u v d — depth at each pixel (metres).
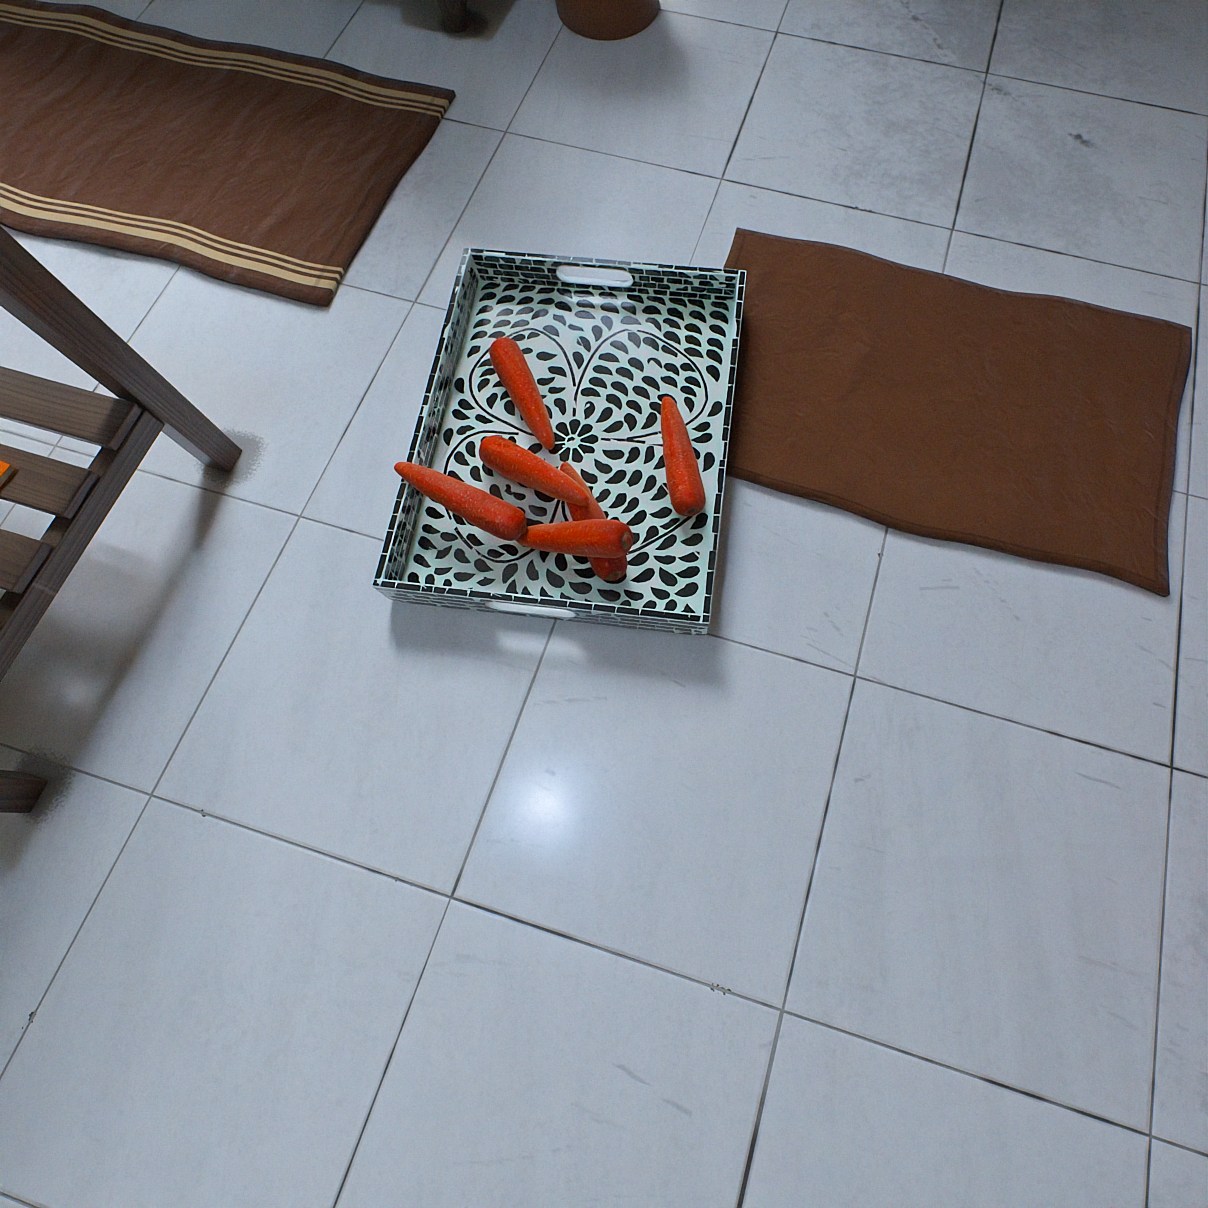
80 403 0.682
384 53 1.060
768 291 0.893
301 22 1.085
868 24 1.078
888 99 1.022
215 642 0.745
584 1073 0.610
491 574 0.761
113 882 0.664
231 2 1.102
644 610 0.698
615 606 0.700
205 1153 0.592
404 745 0.707
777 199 0.956
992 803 0.686
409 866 0.668
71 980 0.636
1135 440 0.814
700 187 0.964
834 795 0.689
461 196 0.960
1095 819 0.681
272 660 0.738
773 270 0.902
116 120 1.005
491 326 0.867
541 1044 0.618
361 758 0.703
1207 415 0.836
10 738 0.711
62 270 0.918
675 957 0.641
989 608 0.755
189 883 0.664
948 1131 0.595
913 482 0.797
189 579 0.769
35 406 0.681
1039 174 0.970
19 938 0.648
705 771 0.697
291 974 0.637
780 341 0.868
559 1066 0.612
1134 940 0.644
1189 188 0.961
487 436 0.816
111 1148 0.593
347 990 0.633
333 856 0.672
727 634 0.746
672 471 0.760
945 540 0.779
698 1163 0.588
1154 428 0.819
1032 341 0.862
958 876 0.664
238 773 0.698
